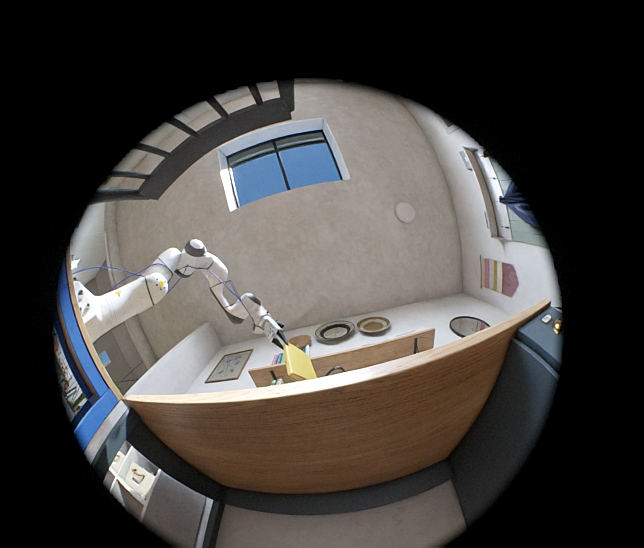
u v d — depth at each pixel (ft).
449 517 0.633
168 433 1.052
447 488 1.057
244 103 2.231
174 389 4.339
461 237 5.165
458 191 3.765
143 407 0.918
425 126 2.253
